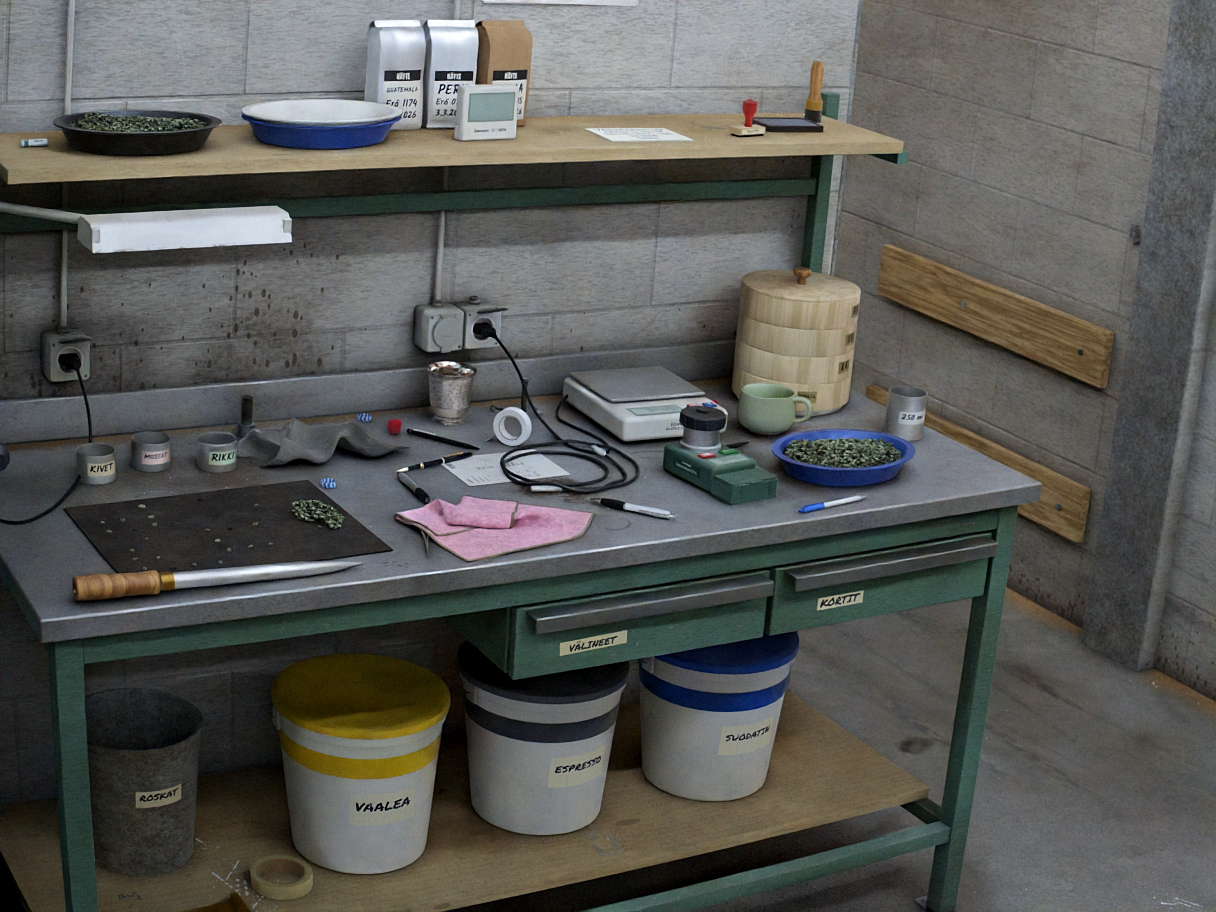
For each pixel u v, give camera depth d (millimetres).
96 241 2647
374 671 3222
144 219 2699
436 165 3028
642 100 3557
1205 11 4423
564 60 3447
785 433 3495
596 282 3601
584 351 3625
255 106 3019
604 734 3306
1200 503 4612
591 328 3620
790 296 3542
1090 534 4931
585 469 3213
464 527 2901
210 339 3207
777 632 3158
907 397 3498
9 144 2810
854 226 5656
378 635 3530
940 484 3309
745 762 3479
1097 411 4887
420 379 3420
